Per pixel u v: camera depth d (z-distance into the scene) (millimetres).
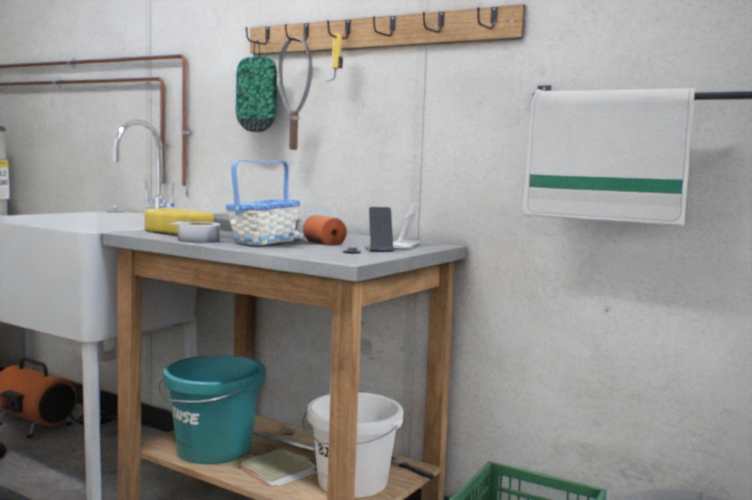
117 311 2296
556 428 2083
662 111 1749
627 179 1804
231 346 2749
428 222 2252
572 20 1966
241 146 2640
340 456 1813
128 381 2230
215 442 2187
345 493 1813
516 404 2143
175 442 2362
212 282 2017
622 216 1818
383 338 2376
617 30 1905
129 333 2209
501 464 2085
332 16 2381
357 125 2364
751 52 1746
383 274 1802
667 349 1903
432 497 2269
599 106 1826
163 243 2052
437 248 2100
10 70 3357
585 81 1960
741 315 1803
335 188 2431
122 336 2228
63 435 2905
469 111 2148
